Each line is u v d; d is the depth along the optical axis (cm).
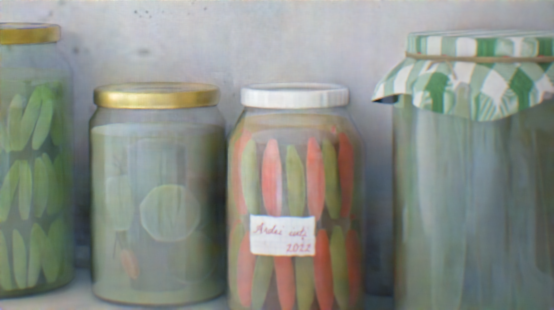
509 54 82.0
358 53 99.7
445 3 97.1
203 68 104.7
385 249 99.8
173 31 105.5
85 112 108.6
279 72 102.5
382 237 99.8
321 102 91.6
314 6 101.0
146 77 106.5
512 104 80.7
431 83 82.6
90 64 108.3
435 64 83.7
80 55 108.6
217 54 104.4
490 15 95.9
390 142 99.0
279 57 102.5
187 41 105.1
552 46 82.4
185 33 105.1
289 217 90.5
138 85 102.3
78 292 100.7
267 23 102.9
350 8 99.8
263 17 103.0
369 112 99.5
